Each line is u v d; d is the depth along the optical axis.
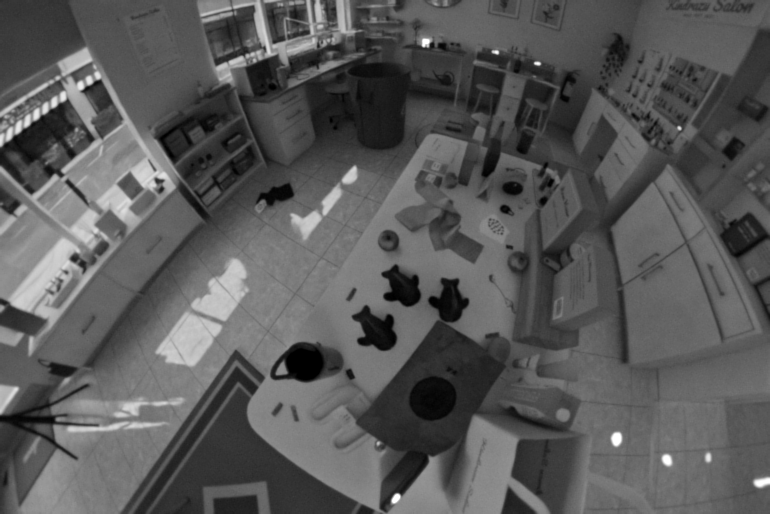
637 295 0.731
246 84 1.539
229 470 0.346
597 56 1.716
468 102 2.960
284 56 1.980
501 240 0.609
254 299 1.128
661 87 0.924
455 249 0.597
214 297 1.094
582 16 1.526
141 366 0.597
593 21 1.478
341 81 2.337
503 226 0.645
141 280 0.942
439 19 2.530
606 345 0.716
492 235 0.625
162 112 1.117
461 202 0.730
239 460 0.404
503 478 0.099
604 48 1.584
